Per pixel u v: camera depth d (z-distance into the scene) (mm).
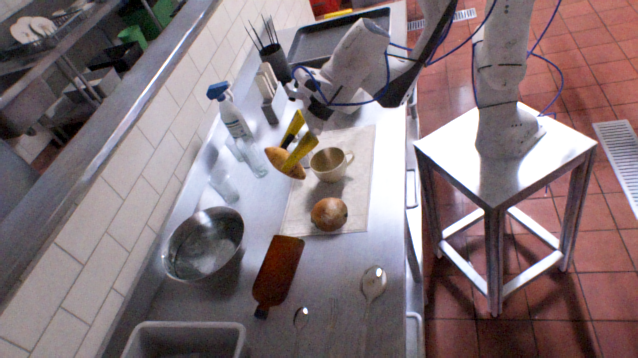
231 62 1705
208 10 1546
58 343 869
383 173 1180
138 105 1144
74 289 917
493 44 1019
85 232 959
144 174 1160
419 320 964
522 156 1261
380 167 1201
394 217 1058
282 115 1559
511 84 1032
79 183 939
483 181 1241
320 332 902
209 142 1450
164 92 1279
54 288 873
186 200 1294
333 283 978
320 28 1968
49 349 849
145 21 4532
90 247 967
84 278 944
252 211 1240
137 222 1117
